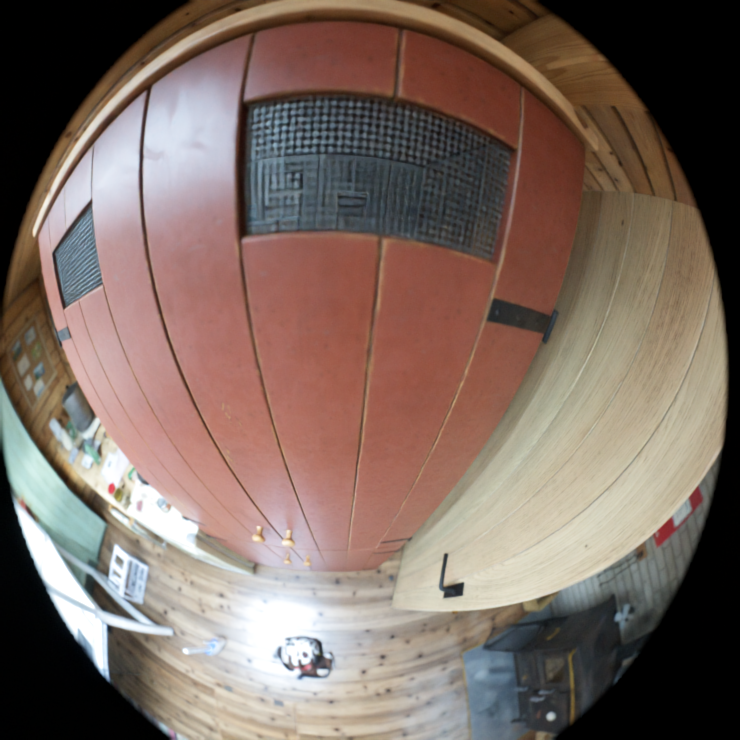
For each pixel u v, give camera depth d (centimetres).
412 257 15.0
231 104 6.4
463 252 15.2
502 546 35.8
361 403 23.2
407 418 25.3
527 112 6.4
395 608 103.5
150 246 10.7
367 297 16.6
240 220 12.3
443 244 42.4
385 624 94.6
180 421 23.2
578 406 25.3
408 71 6.3
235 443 26.1
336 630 89.5
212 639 55.1
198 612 70.5
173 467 31.0
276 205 36.4
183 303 14.6
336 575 119.8
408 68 6.2
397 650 79.4
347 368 20.4
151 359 17.1
